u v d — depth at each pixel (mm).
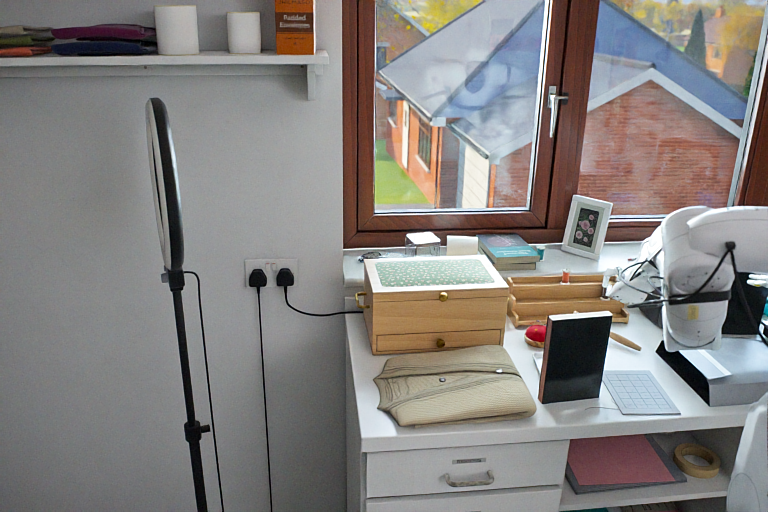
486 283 1610
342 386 1951
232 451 1994
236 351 1870
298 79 1615
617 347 1672
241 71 1572
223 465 2009
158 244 1729
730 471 1592
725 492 1551
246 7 1541
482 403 1350
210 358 1869
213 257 1760
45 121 1583
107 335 1808
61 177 1637
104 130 1607
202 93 1602
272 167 1688
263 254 1772
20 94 1553
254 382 1913
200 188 1687
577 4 1830
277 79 1610
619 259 1973
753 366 1473
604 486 1545
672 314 1018
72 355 1819
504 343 1686
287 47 1430
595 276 1859
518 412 1359
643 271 1424
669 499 1537
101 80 1564
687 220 932
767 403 979
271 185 1705
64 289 1746
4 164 1609
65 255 1712
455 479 1398
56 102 1570
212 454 1990
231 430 1965
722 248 881
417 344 1619
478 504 1432
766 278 1569
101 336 1807
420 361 1536
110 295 1766
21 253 1696
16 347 1791
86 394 1868
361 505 1422
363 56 1830
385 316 1579
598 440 1711
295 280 1800
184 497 2038
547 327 1378
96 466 1961
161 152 1132
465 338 1630
